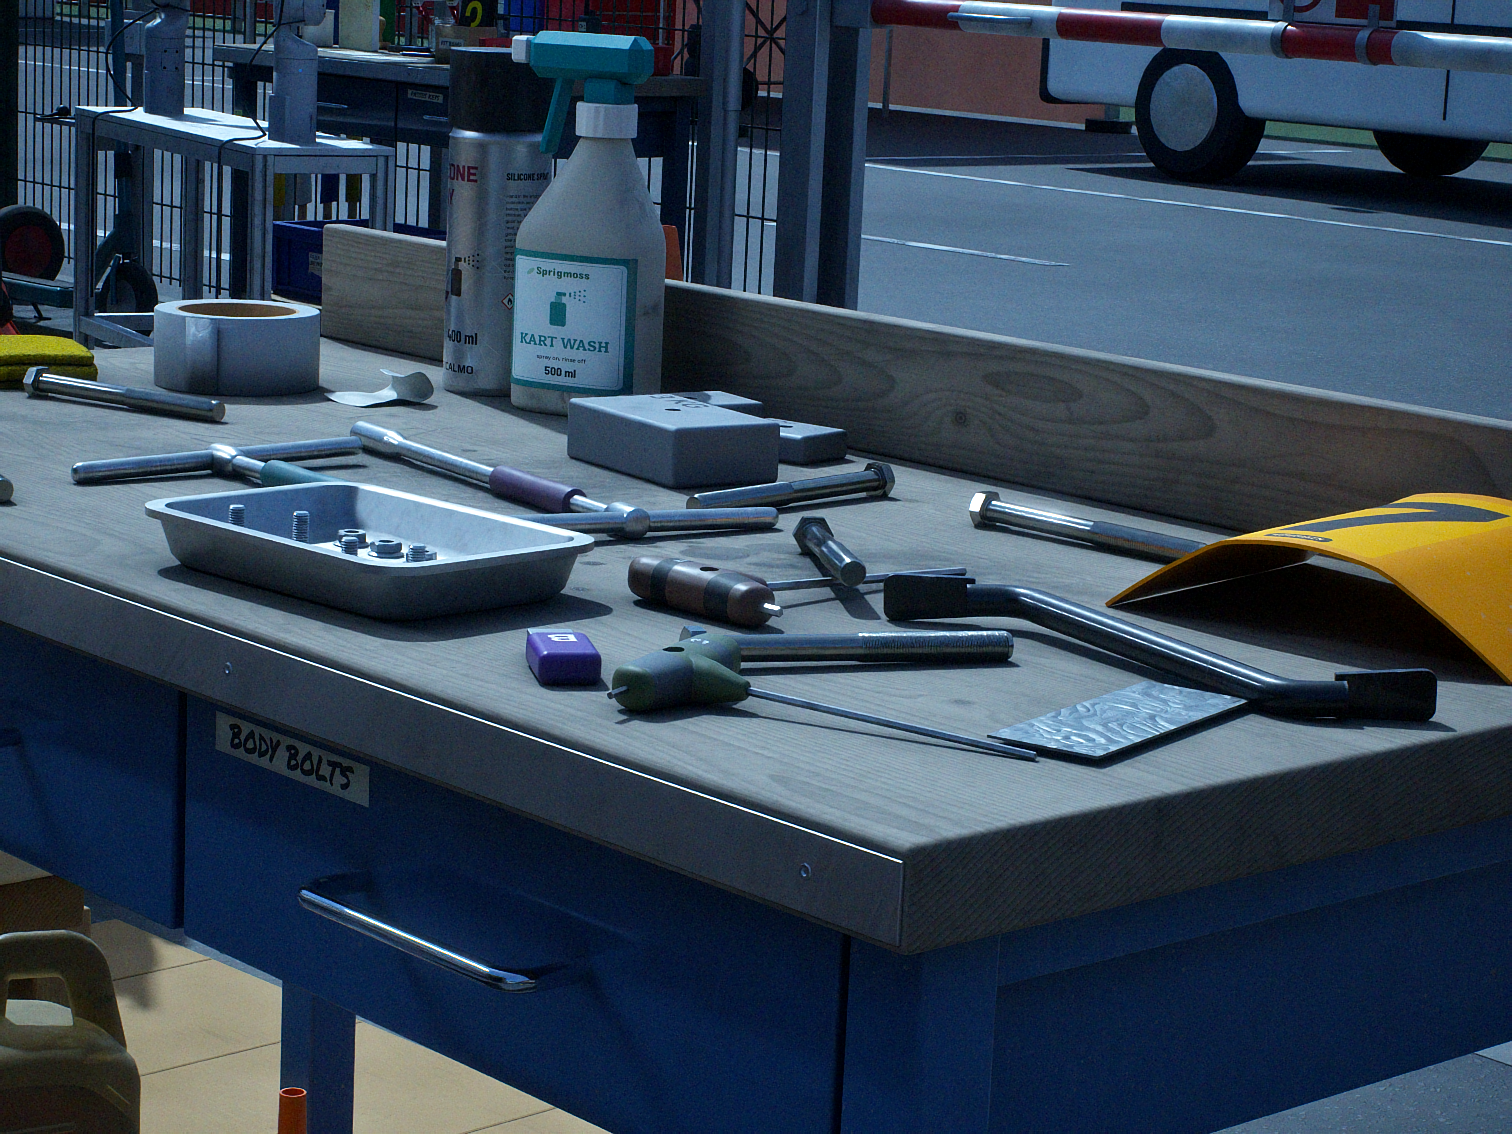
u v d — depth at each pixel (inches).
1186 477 71.03
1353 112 599.12
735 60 285.67
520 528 60.97
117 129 300.05
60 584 60.94
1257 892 52.38
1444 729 53.19
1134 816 47.93
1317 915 55.81
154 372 83.75
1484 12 576.41
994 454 75.18
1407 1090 133.79
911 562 65.05
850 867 45.82
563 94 81.41
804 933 49.12
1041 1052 51.73
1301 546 58.53
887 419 77.64
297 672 55.46
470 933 55.30
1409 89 589.58
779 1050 49.78
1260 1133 128.18
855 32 285.94
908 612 59.46
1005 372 74.69
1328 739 52.15
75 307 312.95
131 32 362.09
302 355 83.26
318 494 63.95
